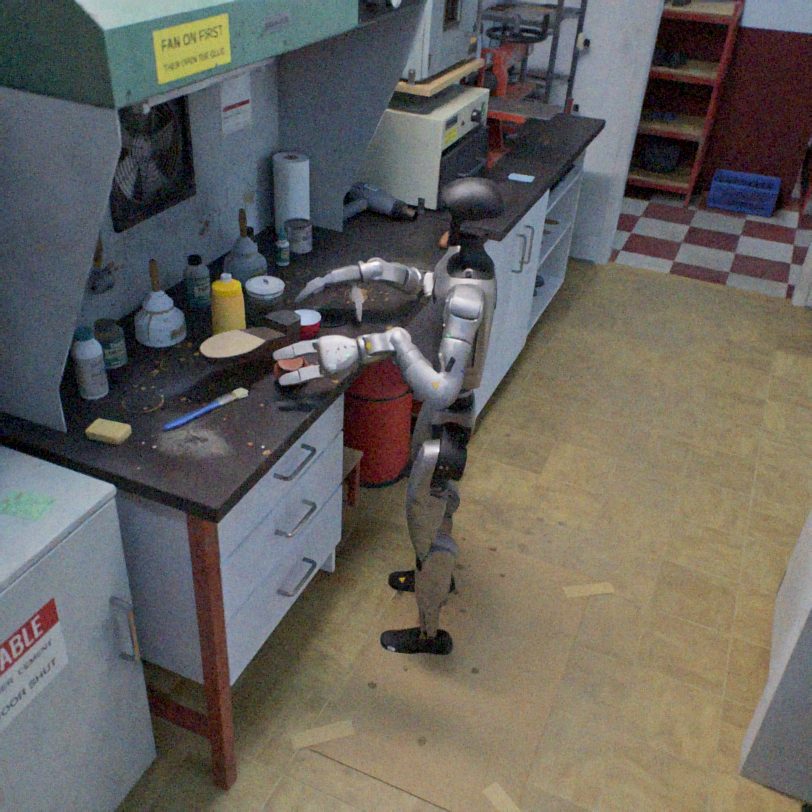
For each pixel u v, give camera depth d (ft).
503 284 10.162
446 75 9.051
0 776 4.959
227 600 5.840
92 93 4.186
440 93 9.575
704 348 13.236
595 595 8.748
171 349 6.572
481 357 6.414
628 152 14.550
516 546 9.283
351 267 6.820
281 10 5.273
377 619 8.311
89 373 5.828
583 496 10.064
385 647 7.981
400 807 6.741
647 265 15.750
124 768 6.232
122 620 5.677
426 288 7.204
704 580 9.025
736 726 7.555
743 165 18.730
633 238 16.800
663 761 7.221
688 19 16.644
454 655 7.984
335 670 7.782
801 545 8.145
